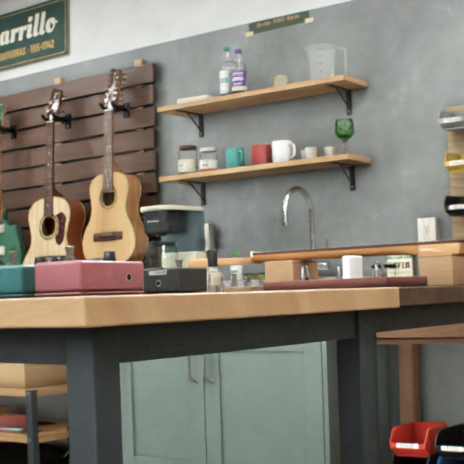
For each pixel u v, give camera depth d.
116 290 1.112
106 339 1.024
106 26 4.801
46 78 5.040
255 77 4.279
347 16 4.017
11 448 4.887
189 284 1.237
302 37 4.143
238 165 4.168
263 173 4.160
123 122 4.669
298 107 4.147
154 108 4.567
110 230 4.504
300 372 3.578
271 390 3.649
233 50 4.351
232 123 4.345
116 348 1.035
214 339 1.175
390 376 3.869
